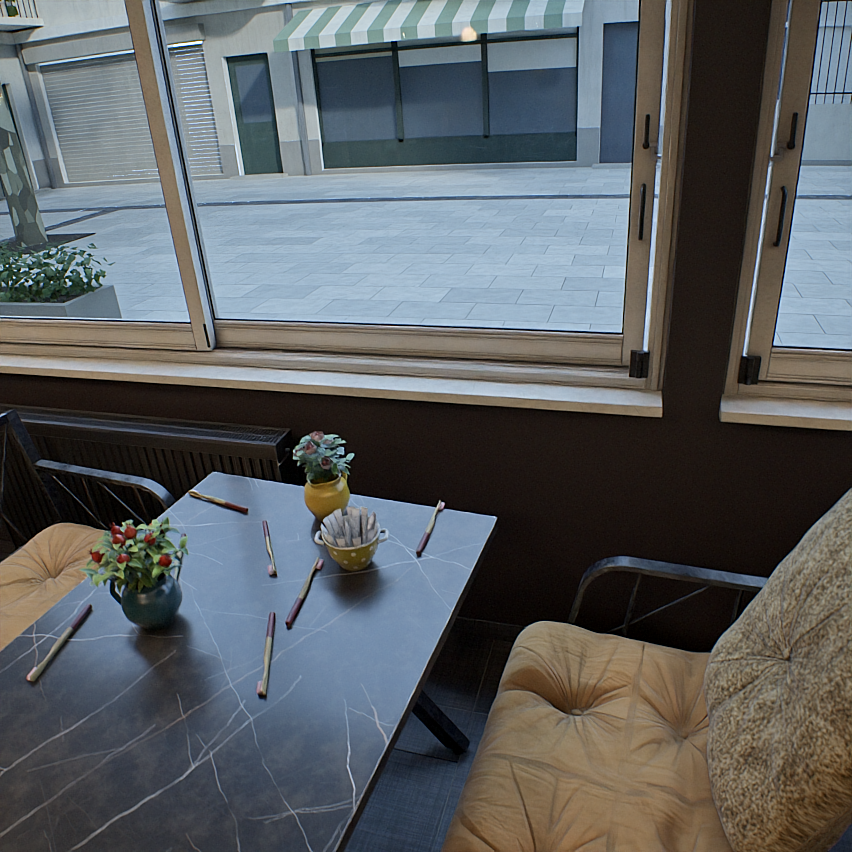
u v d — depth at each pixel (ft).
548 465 5.989
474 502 6.393
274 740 3.286
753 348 5.246
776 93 4.424
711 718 3.983
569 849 3.550
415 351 6.256
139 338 6.936
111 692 3.607
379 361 6.263
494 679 6.609
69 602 4.293
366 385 6.070
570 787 3.836
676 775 3.852
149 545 3.812
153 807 2.986
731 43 4.209
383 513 4.994
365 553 4.303
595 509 6.054
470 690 6.507
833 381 5.168
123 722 3.423
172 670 3.732
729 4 4.116
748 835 3.265
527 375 5.878
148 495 6.998
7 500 7.786
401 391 5.944
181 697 3.556
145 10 5.412
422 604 4.101
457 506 6.470
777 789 3.156
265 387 6.343
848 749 2.858
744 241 4.886
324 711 3.429
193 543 4.799
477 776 3.984
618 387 5.693
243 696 3.543
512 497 6.247
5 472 7.532
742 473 5.504
